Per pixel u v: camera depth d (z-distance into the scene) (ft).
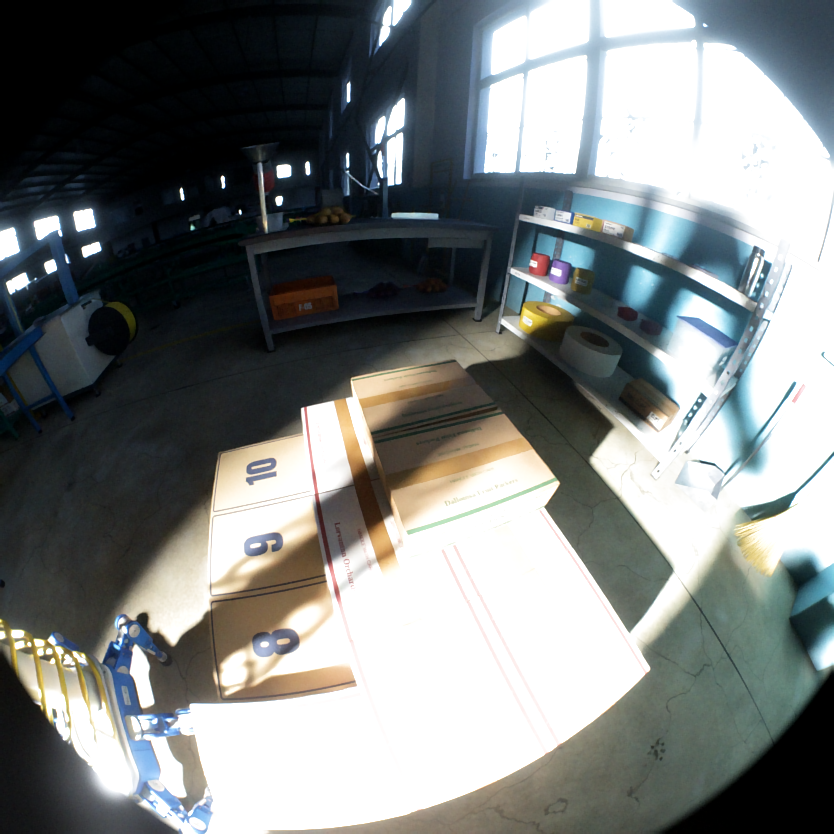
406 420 2.653
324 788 0.714
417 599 1.821
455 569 2.008
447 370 3.332
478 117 7.068
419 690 1.322
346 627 1.624
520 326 6.552
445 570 2.001
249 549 2.337
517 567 2.012
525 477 2.202
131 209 48.690
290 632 1.821
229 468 3.046
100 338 4.269
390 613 1.730
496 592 1.864
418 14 4.718
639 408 4.143
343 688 1.532
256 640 1.707
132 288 8.454
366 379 3.126
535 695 1.256
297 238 4.785
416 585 1.903
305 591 2.119
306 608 2.004
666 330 4.068
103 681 0.684
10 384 2.296
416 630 1.644
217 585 1.997
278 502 2.783
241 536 2.425
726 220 2.317
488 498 2.049
